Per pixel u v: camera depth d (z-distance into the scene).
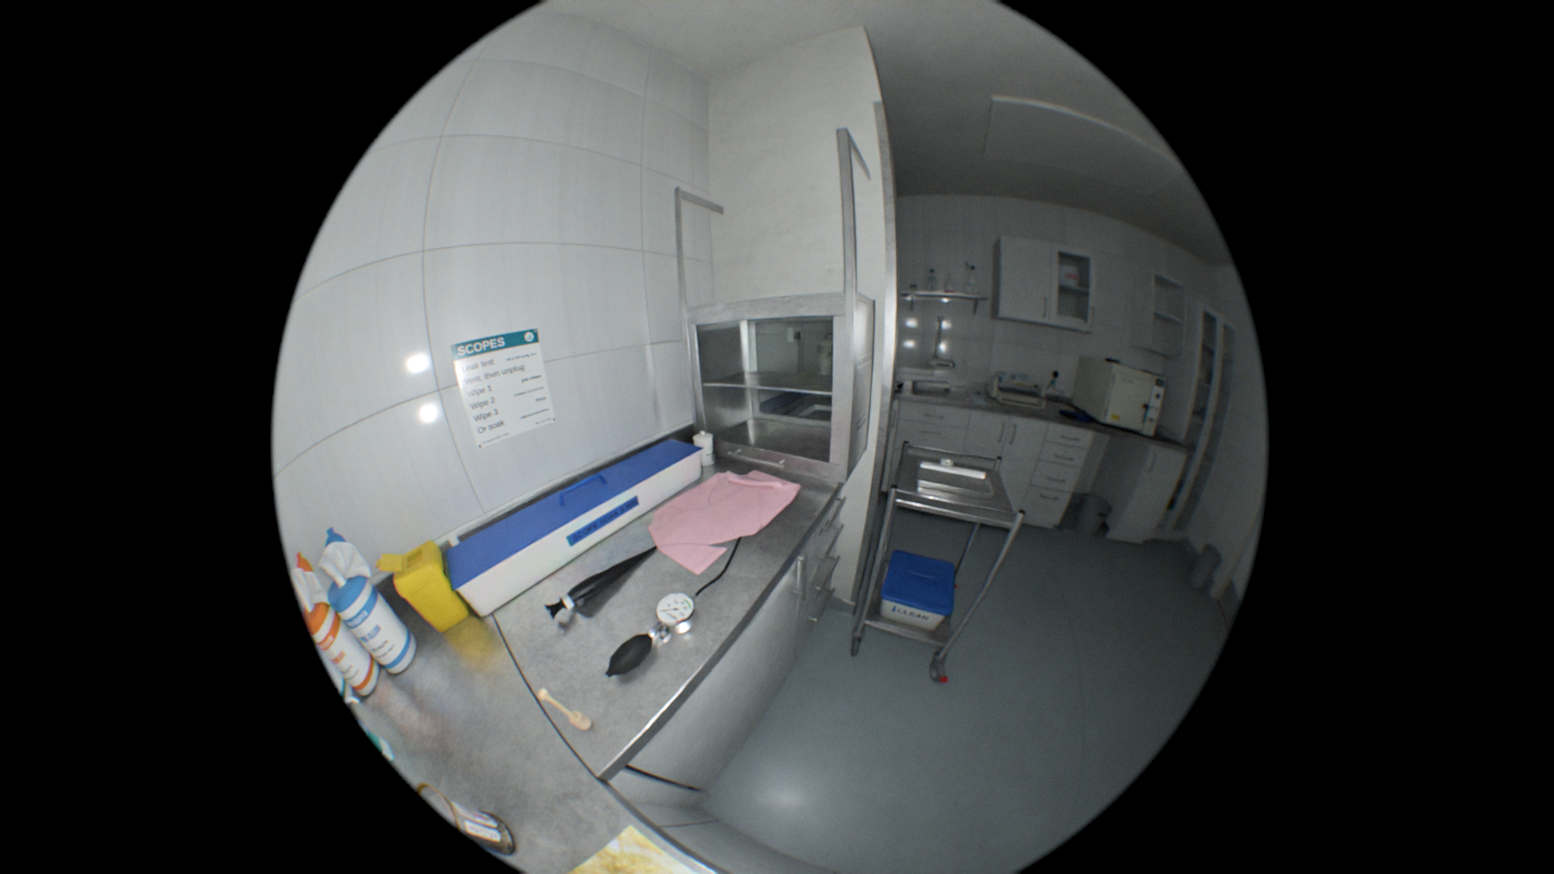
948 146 0.975
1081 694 0.533
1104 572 1.066
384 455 0.261
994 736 0.570
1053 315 1.325
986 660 0.894
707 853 0.160
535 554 0.438
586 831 0.091
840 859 0.285
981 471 0.899
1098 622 0.803
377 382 0.232
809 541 0.784
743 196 0.814
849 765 0.623
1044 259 1.216
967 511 0.699
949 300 1.924
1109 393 1.087
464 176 0.242
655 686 0.297
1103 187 0.628
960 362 2.055
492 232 0.361
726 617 0.415
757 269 0.903
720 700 0.479
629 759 0.211
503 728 0.175
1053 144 0.554
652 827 0.126
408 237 0.200
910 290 1.968
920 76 0.510
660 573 0.503
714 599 0.449
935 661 0.888
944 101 0.624
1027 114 0.457
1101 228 0.972
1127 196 0.530
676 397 0.970
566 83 0.284
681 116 0.628
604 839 0.089
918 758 0.593
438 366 0.348
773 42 0.432
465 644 0.271
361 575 0.145
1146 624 0.593
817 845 0.349
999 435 1.583
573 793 0.133
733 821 0.443
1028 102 0.384
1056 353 1.589
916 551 1.642
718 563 0.531
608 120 0.449
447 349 0.358
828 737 0.737
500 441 0.497
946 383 1.886
